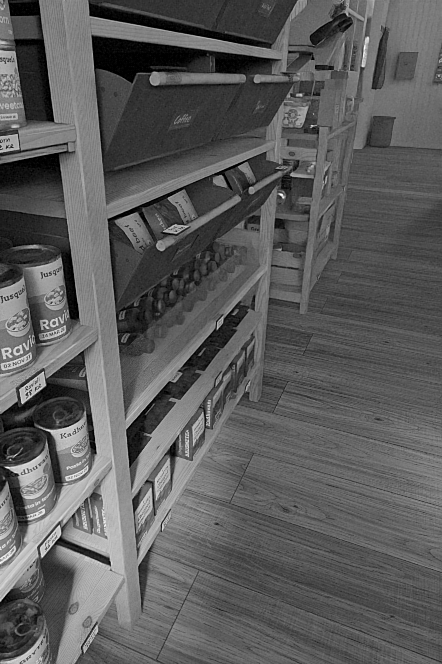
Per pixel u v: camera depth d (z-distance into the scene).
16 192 0.672
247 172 1.265
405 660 0.948
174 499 1.082
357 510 1.274
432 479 1.379
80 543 0.979
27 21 0.541
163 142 0.733
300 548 1.168
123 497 0.825
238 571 1.110
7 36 0.451
